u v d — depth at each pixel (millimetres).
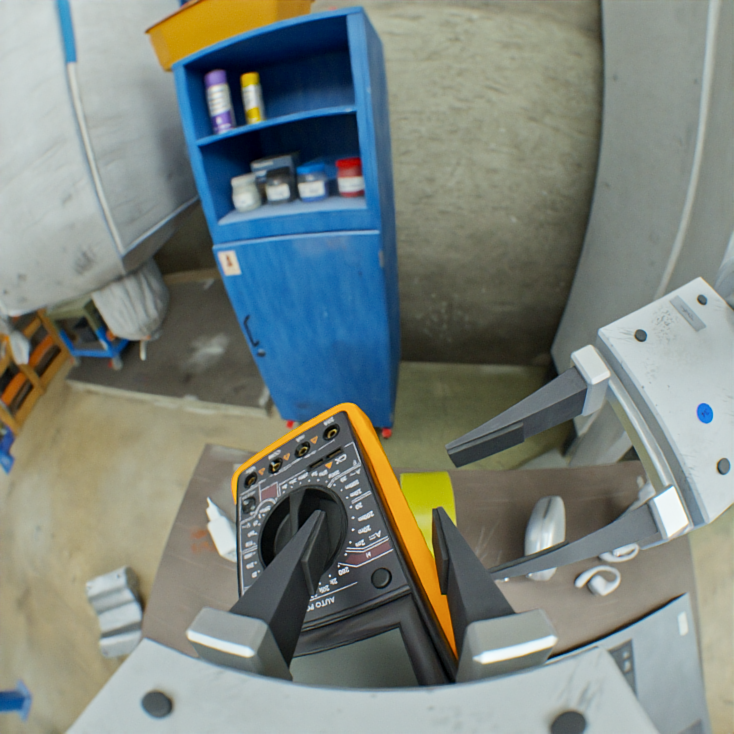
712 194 252
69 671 405
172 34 368
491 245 1229
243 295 929
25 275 597
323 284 872
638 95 442
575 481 360
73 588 757
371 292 872
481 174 1025
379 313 919
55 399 1754
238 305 959
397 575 91
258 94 606
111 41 321
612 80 524
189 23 354
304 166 750
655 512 64
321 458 151
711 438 62
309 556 85
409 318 1561
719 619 394
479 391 1579
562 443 1268
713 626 389
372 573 94
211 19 360
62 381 1916
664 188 496
